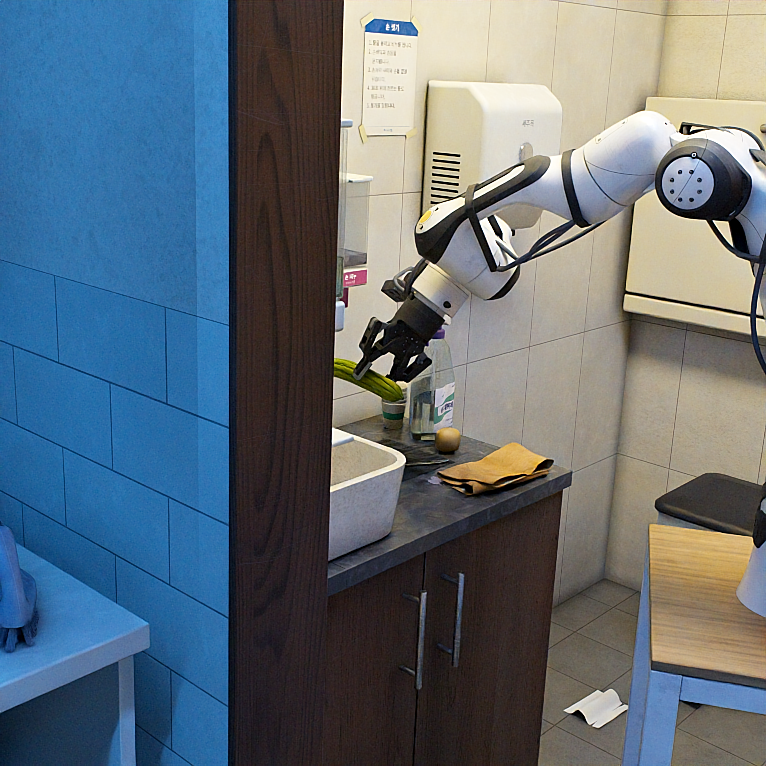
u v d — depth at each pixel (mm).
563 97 2458
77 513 1210
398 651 1670
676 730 2434
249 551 1024
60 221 1123
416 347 1782
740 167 1350
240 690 1058
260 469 1010
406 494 1791
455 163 2075
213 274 963
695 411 2860
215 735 1097
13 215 1187
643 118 1444
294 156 956
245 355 964
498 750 1981
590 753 2335
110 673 1065
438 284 1730
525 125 2100
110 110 1025
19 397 1254
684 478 2919
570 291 2668
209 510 1034
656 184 1389
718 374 2796
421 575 1672
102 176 1055
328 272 1021
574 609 2966
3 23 1127
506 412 2571
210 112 925
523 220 2232
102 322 1103
